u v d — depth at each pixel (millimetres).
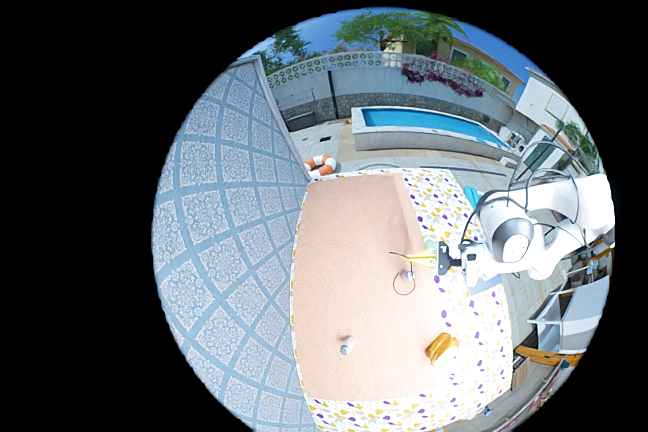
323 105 3319
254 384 126
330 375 368
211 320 115
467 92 3017
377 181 849
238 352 151
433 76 2570
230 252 241
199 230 132
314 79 2218
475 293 531
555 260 190
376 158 2441
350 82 2718
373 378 376
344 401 305
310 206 747
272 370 234
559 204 112
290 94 2398
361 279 574
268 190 436
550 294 1180
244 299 259
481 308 511
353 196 784
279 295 444
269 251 434
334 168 2154
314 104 3156
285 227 569
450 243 249
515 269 189
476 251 234
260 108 252
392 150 2620
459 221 732
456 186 876
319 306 509
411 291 537
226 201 225
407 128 2330
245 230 312
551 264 200
